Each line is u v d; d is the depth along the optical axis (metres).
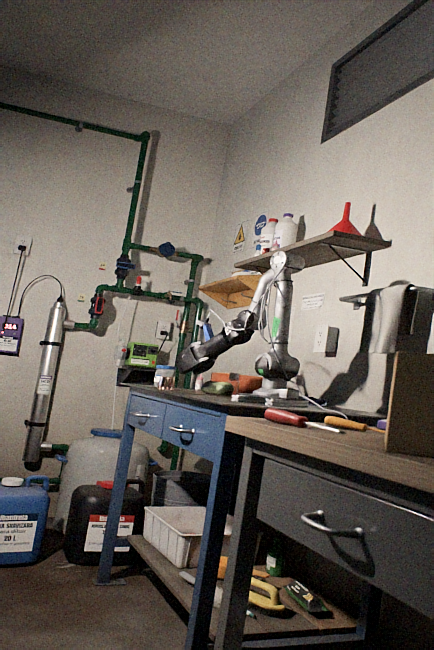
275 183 2.704
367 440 0.916
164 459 3.196
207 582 1.350
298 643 1.433
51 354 2.899
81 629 1.760
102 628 1.781
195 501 2.417
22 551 2.227
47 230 3.022
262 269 2.409
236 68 2.778
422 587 0.680
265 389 1.578
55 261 3.031
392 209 1.865
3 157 2.959
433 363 0.766
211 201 3.354
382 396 1.743
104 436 2.764
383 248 1.860
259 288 1.699
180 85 2.996
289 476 0.987
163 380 1.917
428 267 1.664
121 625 1.814
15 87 2.993
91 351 3.078
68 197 3.067
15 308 2.952
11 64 2.955
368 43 2.185
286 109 2.742
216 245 3.262
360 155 2.093
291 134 2.644
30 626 1.747
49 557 2.375
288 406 1.547
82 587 2.091
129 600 2.016
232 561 1.112
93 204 3.112
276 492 1.016
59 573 2.207
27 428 2.878
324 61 2.480
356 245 1.856
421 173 1.768
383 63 2.100
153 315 3.206
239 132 3.257
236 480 2.339
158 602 2.023
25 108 2.928
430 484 0.655
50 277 3.018
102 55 2.782
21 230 2.977
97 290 2.925
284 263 1.615
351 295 1.846
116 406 3.114
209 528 1.359
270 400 1.473
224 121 3.366
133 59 2.790
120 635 1.746
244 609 1.102
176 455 3.038
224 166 3.380
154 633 1.781
